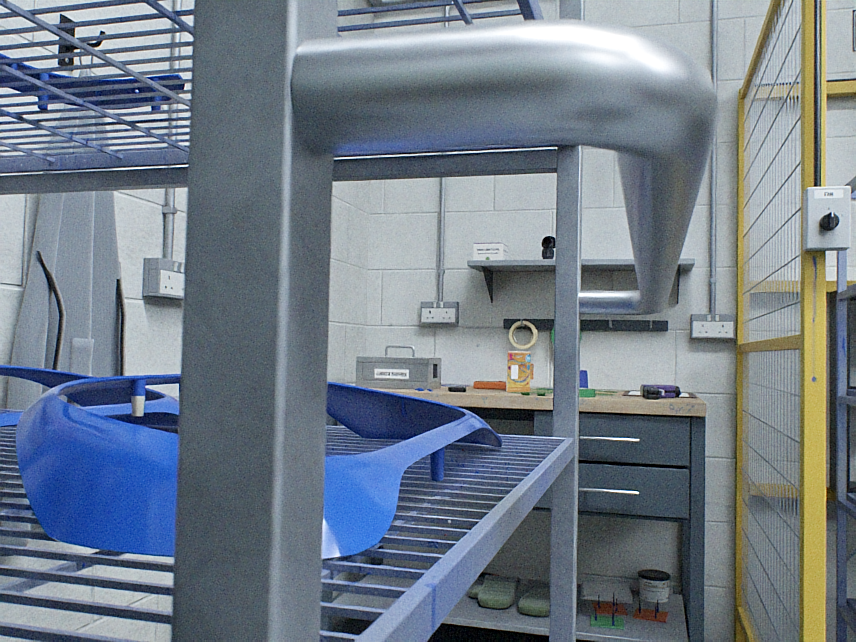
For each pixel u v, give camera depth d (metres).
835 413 2.561
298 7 0.167
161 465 0.338
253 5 0.168
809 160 1.559
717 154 2.834
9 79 0.788
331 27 0.184
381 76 0.159
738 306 2.743
